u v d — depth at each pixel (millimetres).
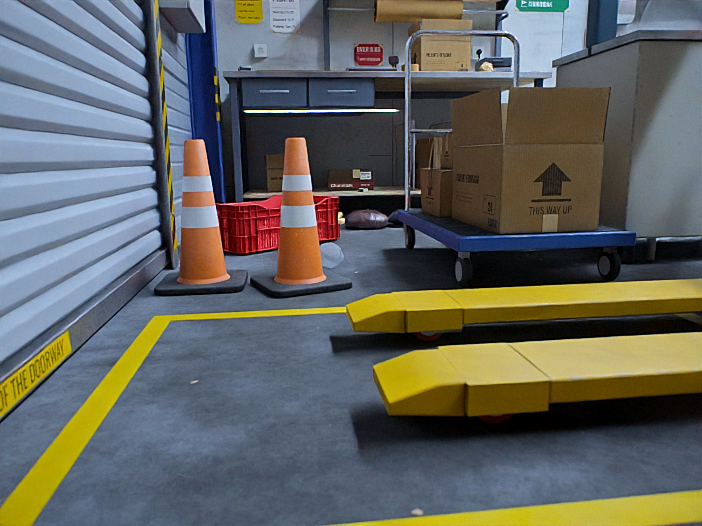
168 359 1116
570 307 1171
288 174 1649
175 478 699
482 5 4032
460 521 607
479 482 680
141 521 616
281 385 980
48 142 1067
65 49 1170
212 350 1164
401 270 1952
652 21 4213
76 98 1251
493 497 650
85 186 1258
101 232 1391
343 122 4070
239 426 832
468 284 1657
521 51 4132
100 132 1393
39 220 1028
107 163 1442
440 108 4139
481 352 881
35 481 695
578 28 4152
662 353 864
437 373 798
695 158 1912
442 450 756
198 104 3239
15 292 913
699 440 772
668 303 1199
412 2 3718
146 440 794
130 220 1659
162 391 962
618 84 1931
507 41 4105
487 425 824
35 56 1028
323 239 2620
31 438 805
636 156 1884
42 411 892
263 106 3227
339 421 843
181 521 615
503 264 2032
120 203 1524
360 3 3924
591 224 1660
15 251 919
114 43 1526
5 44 915
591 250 2298
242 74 3153
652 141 1881
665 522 600
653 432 796
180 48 2946
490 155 1654
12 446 783
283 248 1681
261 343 1204
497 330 1269
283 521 613
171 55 2685
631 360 837
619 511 620
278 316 1407
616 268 1693
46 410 895
